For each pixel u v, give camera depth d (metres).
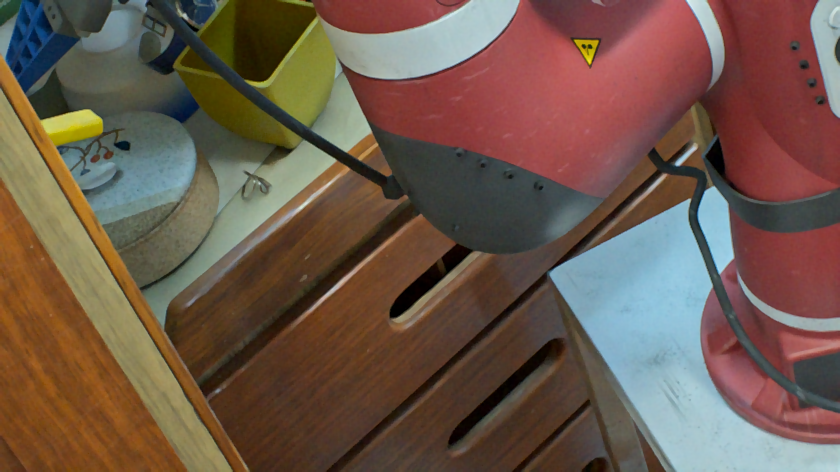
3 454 0.768
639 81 0.992
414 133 0.942
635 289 1.338
